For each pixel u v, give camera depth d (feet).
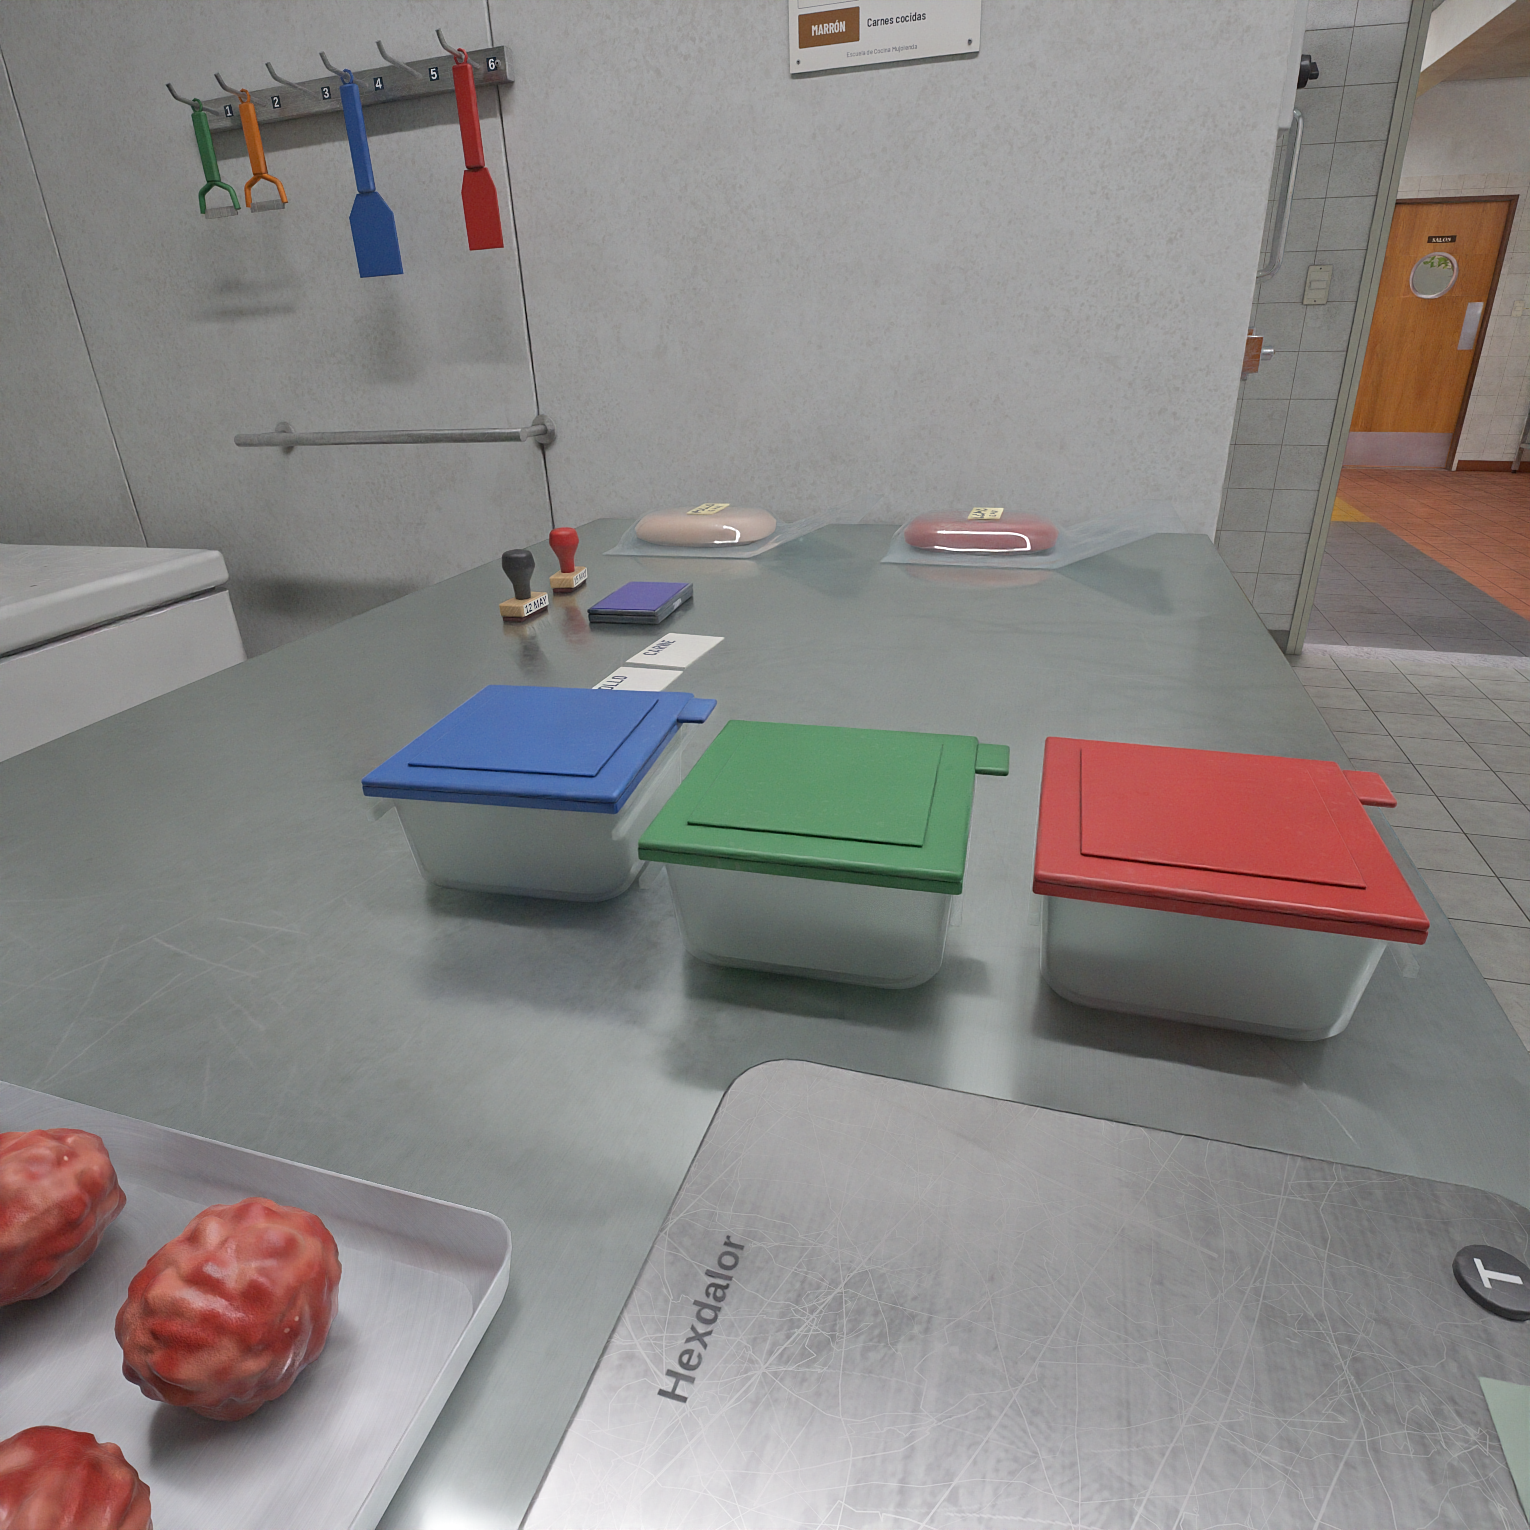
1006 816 1.456
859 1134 0.811
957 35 3.025
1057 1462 0.562
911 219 3.316
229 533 4.949
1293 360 9.574
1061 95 3.018
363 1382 0.674
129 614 4.184
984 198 3.217
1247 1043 0.973
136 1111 0.936
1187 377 3.258
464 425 4.232
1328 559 15.139
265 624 5.149
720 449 3.907
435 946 1.190
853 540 3.479
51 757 1.819
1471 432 23.531
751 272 3.565
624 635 2.442
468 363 4.095
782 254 3.502
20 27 4.058
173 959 1.179
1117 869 0.947
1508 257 21.764
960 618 2.476
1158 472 3.421
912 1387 0.609
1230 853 0.958
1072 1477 0.554
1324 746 1.652
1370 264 8.994
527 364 4.011
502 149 3.653
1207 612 2.454
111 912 1.287
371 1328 0.714
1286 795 1.071
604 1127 0.903
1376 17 8.195
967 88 3.091
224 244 4.215
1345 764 1.581
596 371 3.929
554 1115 0.919
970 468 3.626
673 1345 0.642
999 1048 0.983
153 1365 0.593
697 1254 0.708
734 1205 0.748
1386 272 22.815
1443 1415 0.572
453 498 4.417
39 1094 0.883
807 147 3.319
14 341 4.854
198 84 3.919
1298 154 4.727
